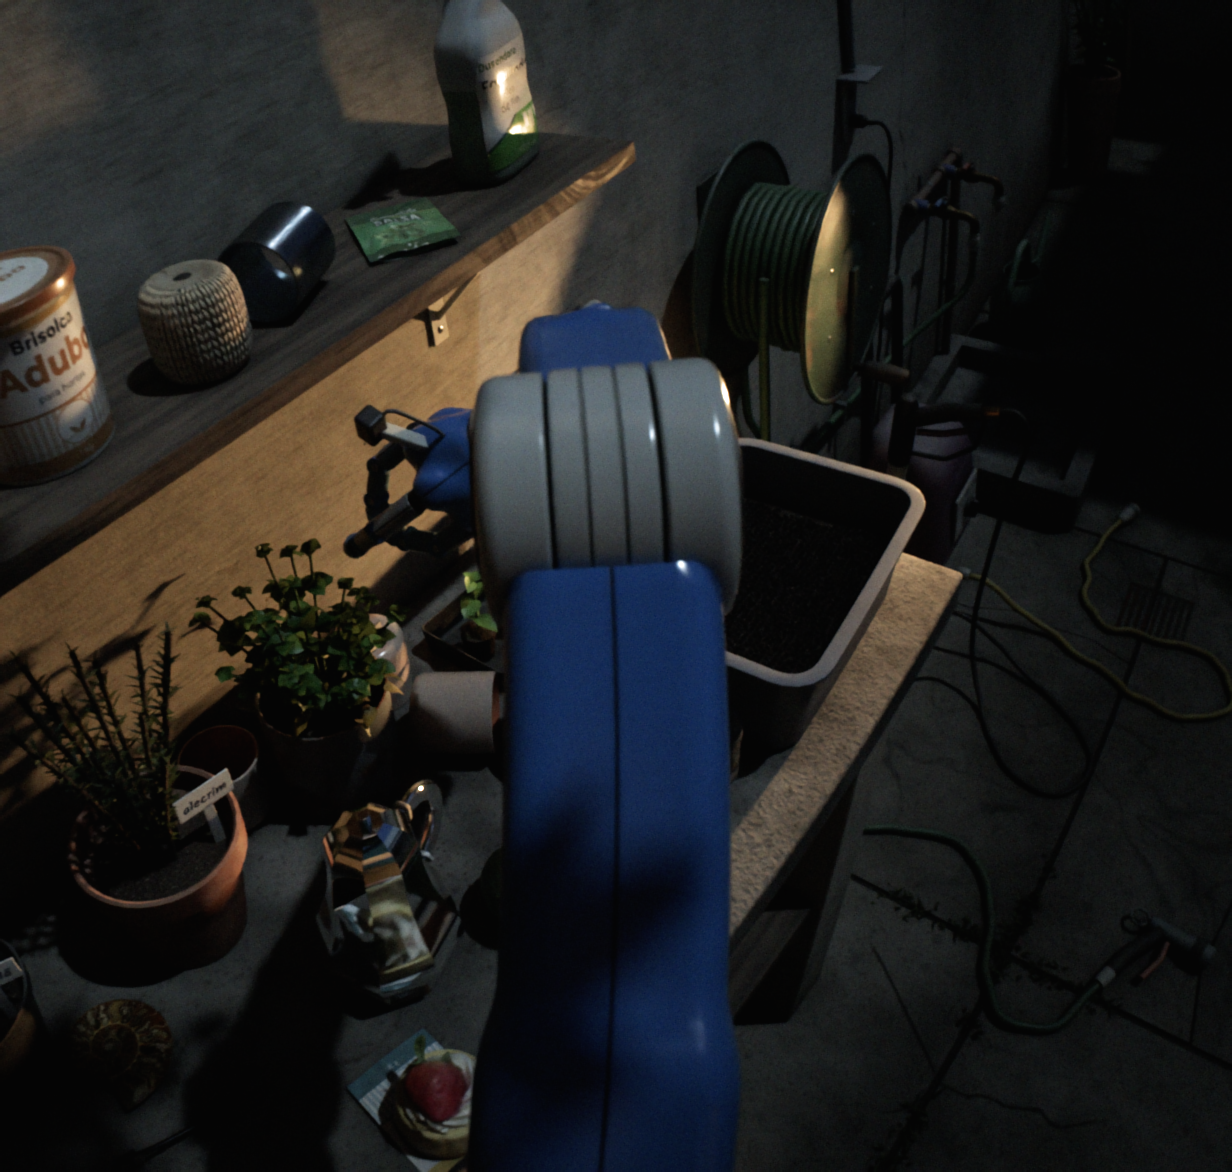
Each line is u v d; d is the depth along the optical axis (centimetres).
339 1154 68.8
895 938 133.7
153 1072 78.2
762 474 104.5
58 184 81.5
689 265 140.5
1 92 76.9
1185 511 171.7
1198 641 147.0
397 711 106.2
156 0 82.0
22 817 96.0
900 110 183.3
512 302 117.6
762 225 129.0
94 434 71.1
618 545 33.3
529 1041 28.9
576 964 29.5
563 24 111.5
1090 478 186.1
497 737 98.6
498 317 116.7
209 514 99.1
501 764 96.0
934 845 143.4
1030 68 253.8
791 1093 121.3
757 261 129.2
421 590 121.3
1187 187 268.2
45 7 76.9
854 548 94.3
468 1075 66.2
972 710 160.7
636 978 28.6
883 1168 106.6
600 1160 26.5
